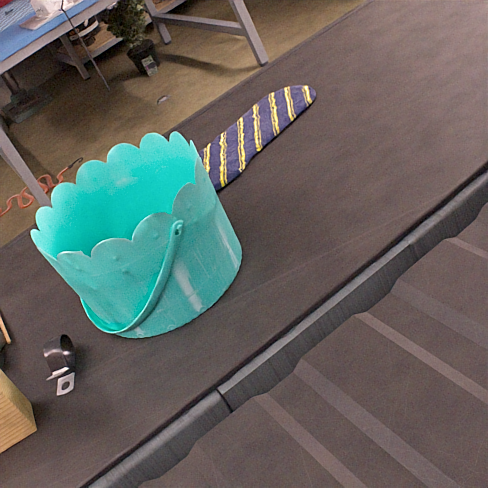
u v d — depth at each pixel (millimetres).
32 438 640
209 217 659
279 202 778
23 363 743
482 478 427
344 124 853
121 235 797
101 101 4234
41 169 3773
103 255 613
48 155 3896
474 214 678
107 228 787
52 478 588
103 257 615
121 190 782
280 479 494
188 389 607
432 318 562
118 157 765
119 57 4829
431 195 674
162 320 670
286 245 711
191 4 5150
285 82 1023
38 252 931
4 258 962
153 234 614
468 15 953
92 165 762
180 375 625
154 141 747
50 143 4039
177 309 666
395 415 496
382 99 863
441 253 606
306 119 904
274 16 4140
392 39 990
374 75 923
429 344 542
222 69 3791
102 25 5122
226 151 910
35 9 3074
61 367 684
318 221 719
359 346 563
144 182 780
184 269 648
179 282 651
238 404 610
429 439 468
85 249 765
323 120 883
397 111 825
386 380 524
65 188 750
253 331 631
